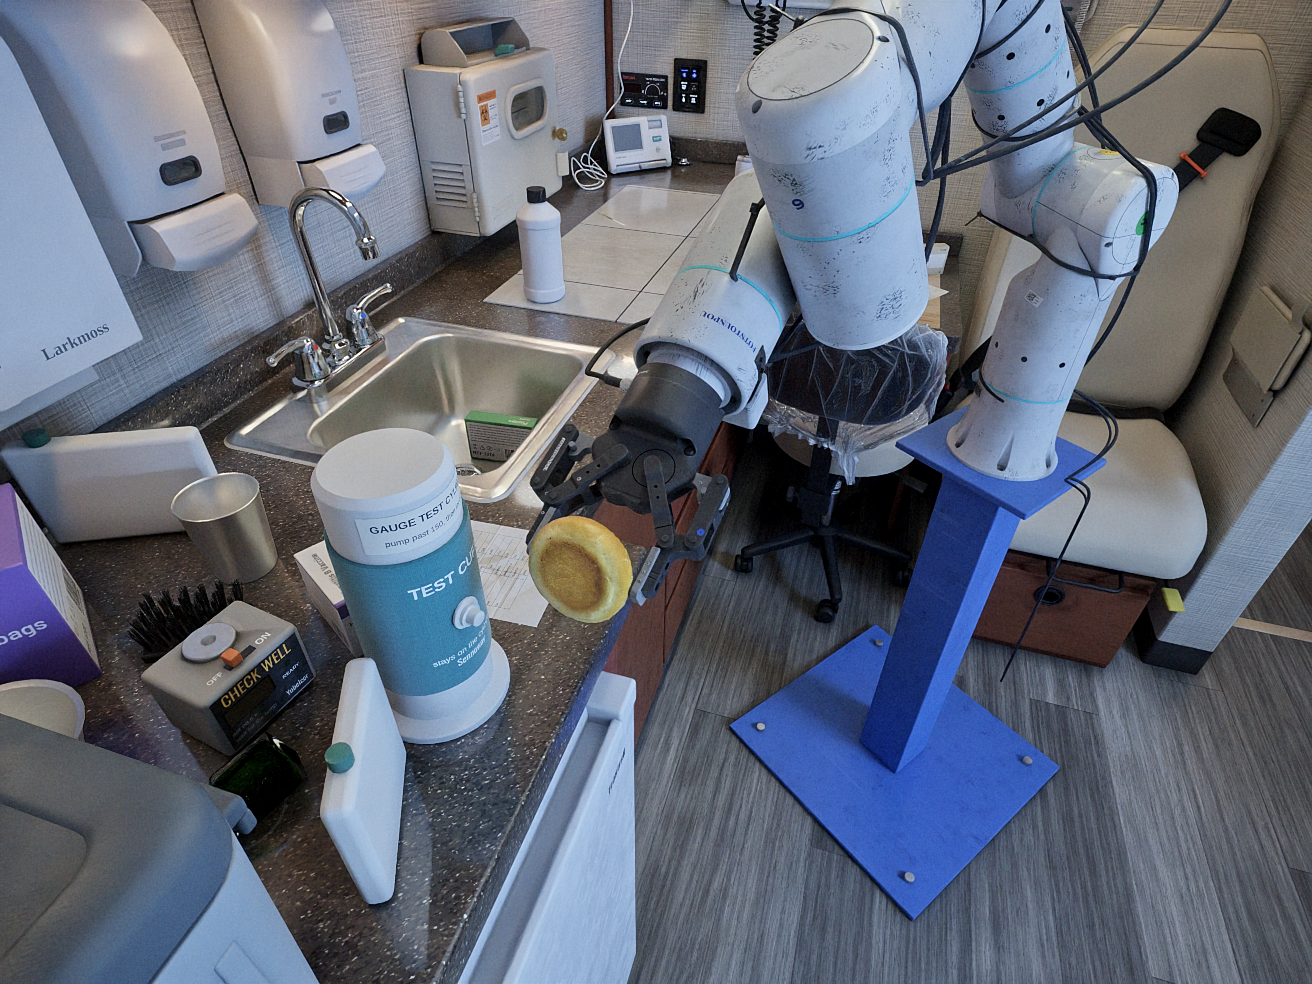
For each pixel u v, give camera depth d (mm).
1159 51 1510
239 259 954
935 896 1353
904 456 1673
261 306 1003
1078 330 928
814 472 1666
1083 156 860
